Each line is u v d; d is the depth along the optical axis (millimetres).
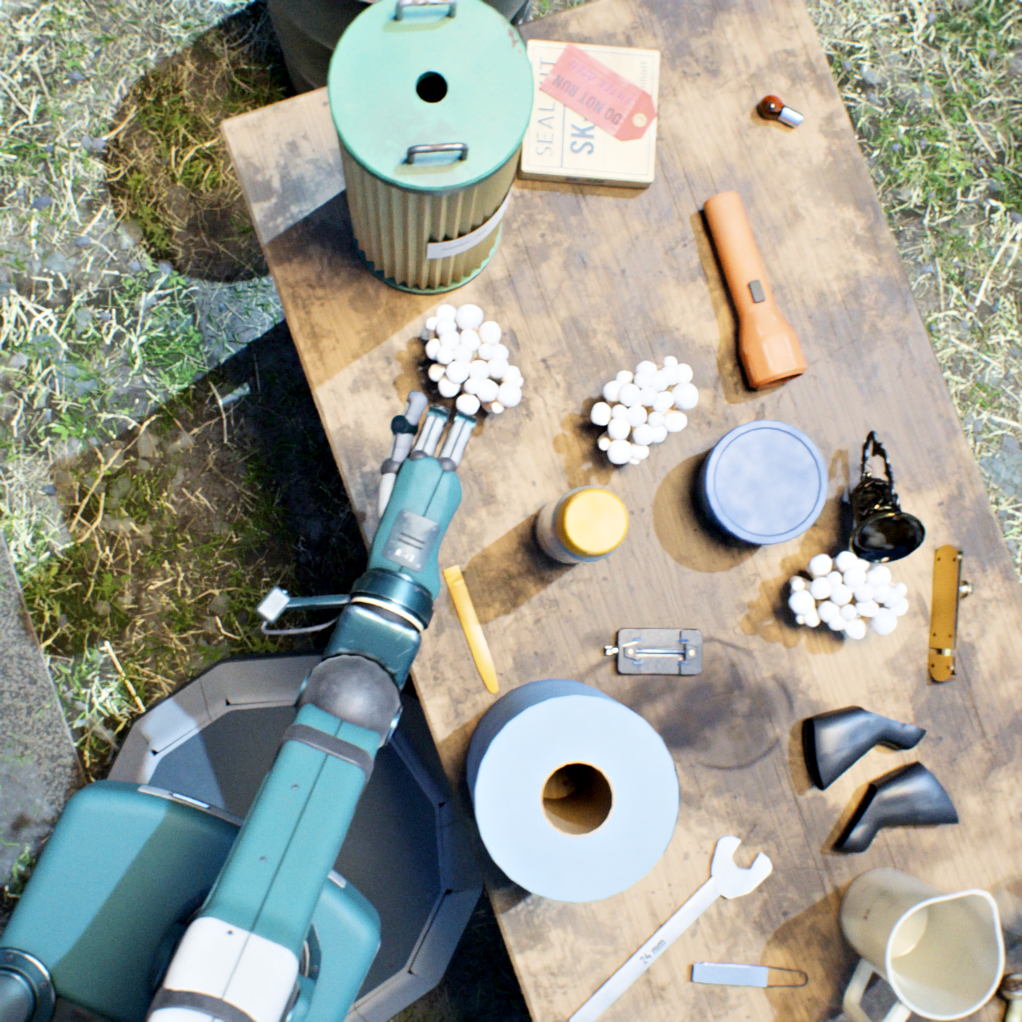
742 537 1285
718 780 1351
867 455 1347
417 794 1918
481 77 991
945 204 2285
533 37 1386
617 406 1287
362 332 1356
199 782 1900
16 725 2133
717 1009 1338
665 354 1374
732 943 1342
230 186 2208
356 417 1351
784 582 1368
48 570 2156
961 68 2302
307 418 2196
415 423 1095
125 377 2182
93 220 2194
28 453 2165
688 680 1356
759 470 1291
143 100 2211
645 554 1361
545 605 1351
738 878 1339
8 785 2127
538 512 1356
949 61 2301
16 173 2191
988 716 1373
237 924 842
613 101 1355
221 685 1941
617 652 1345
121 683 2152
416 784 1919
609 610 1355
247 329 2199
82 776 2135
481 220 1136
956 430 1388
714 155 1390
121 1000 1224
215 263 2202
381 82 987
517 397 1288
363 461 1349
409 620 1094
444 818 1922
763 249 1387
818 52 1404
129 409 2179
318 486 2191
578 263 1374
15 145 2193
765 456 1293
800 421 1379
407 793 1917
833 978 1347
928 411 1388
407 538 1061
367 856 1909
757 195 1390
